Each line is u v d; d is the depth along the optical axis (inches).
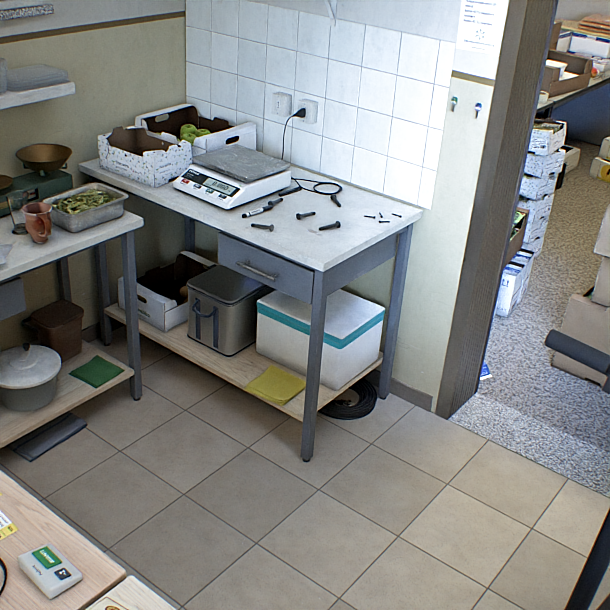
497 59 96.74
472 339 118.86
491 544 100.90
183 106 129.12
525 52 96.58
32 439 111.70
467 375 123.14
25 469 107.35
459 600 92.75
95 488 105.16
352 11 107.10
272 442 115.96
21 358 108.25
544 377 135.37
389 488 108.96
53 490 104.25
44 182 107.94
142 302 126.72
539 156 162.56
